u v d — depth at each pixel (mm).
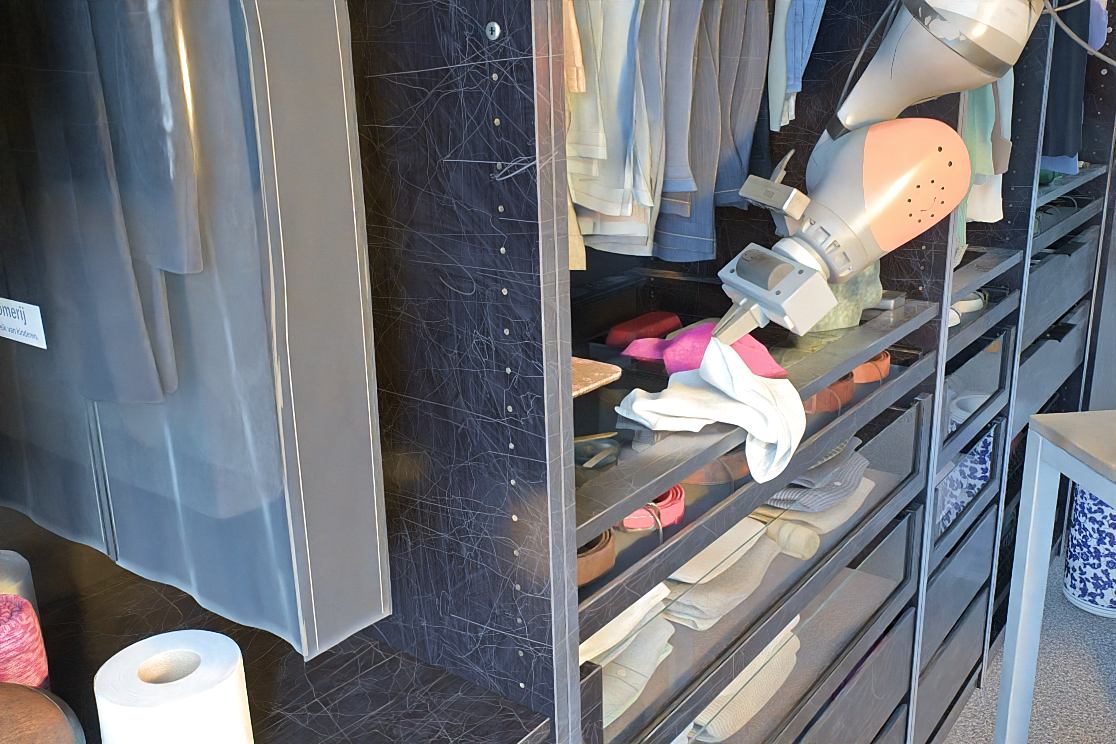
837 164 1128
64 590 1110
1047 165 2068
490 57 745
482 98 759
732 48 1361
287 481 682
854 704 1557
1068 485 2758
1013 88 1912
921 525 1697
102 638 1025
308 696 921
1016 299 1979
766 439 1102
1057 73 1951
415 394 886
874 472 1690
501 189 770
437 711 895
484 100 759
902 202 1092
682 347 1318
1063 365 2457
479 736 860
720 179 1413
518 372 806
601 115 1152
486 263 798
